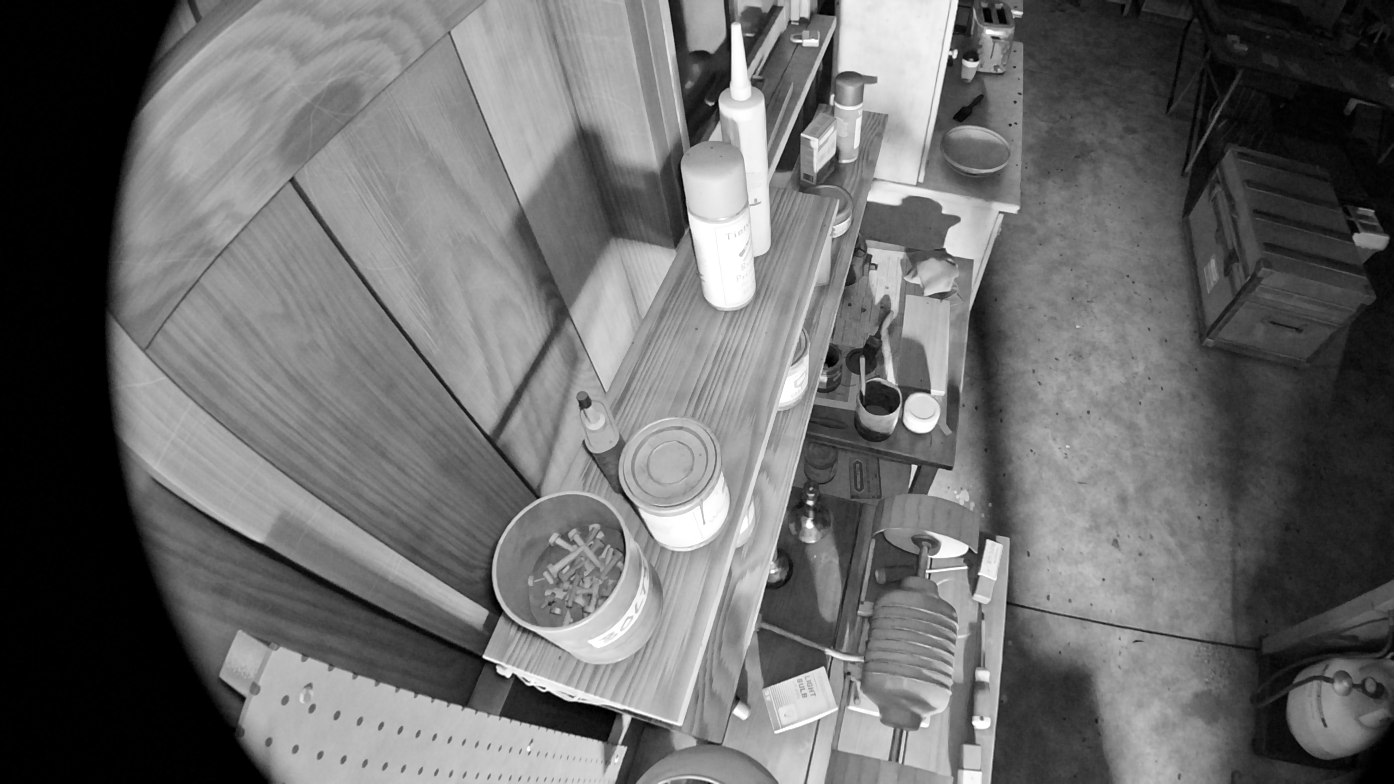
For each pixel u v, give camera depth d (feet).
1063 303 9.189
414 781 1.281
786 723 3.281
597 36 1.986
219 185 0.909
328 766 0.996
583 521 1.664
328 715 1.002
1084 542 7.007
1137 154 11.482
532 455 2.414
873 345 5.342
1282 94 12.360
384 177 1.448
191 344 1.019
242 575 1.189
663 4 2.135
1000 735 5.799
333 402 1.410
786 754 3.356
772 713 3.309
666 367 2.285
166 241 0.825
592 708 3.534
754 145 2.200
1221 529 7.084
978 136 6.750
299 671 0.930
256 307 1.161
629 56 2.020
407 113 1.476
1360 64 9.519
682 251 2.645
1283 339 8.196
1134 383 8.349
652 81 2.183
